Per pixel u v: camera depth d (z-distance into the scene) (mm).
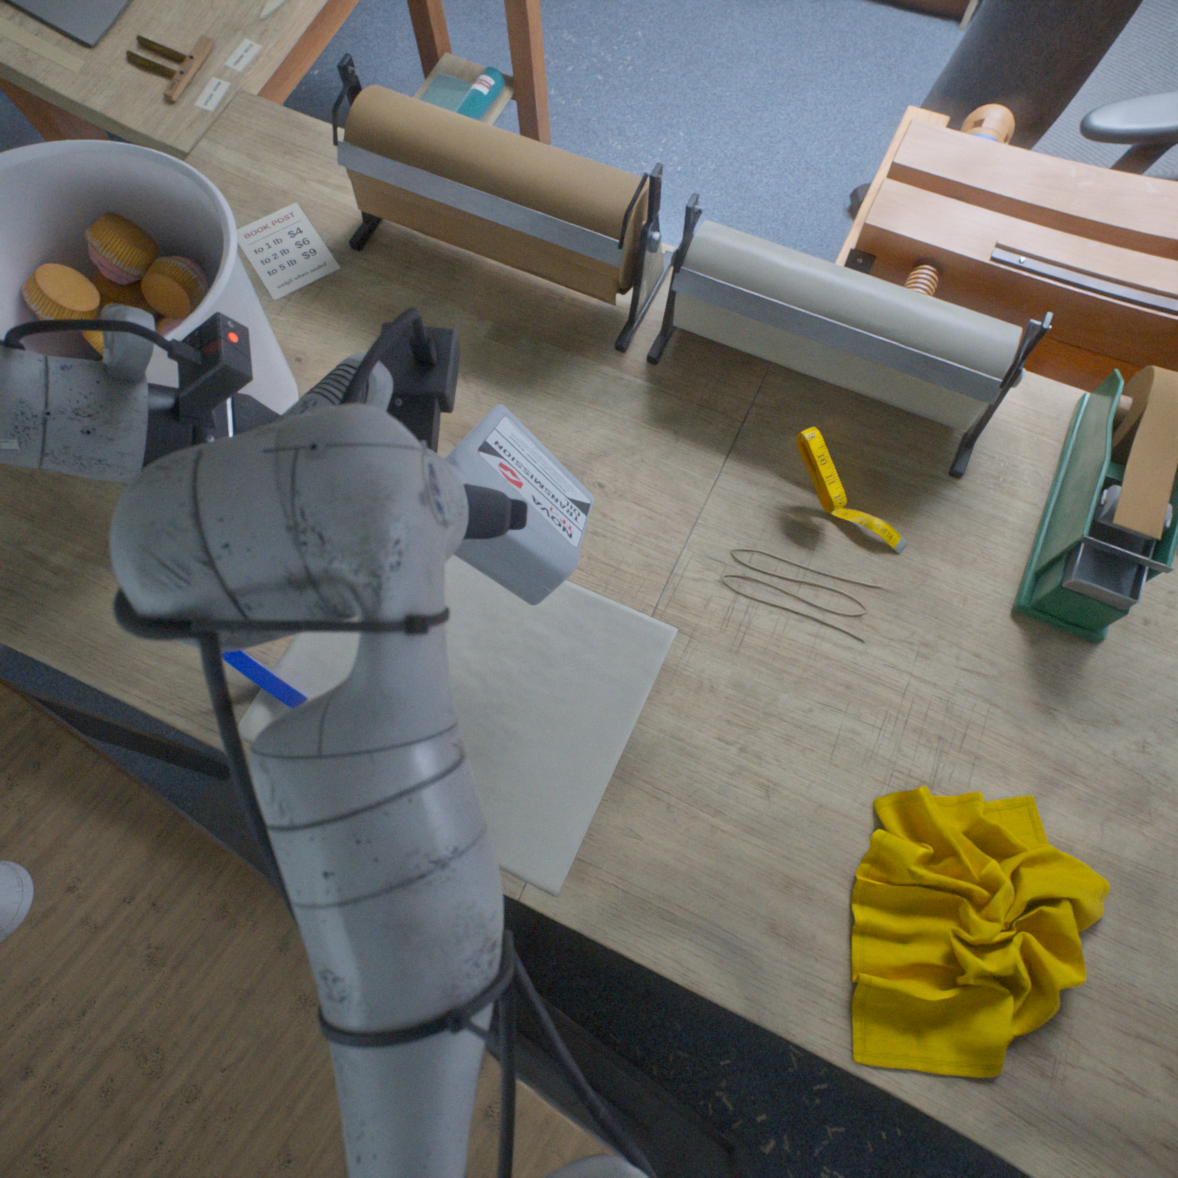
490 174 974
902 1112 1540
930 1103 781
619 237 953
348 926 259
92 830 967
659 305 1107
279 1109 866
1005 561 971
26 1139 870
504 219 986
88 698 1834
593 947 1643
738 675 926
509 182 971
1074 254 1151
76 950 923
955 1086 785
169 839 962
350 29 2562
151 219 926
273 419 603
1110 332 1165
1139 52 1720
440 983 263
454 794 275
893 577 966
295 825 260
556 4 2593
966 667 927
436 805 268
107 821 970
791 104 2436
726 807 876
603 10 2582
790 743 899
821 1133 1530
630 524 994
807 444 944
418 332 432
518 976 319
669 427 1041
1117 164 1535
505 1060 334
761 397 1054
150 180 880
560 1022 1475
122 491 1018
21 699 1023
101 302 938
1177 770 885
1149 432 883
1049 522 968
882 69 2476
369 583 251
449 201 1000
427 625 260
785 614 951
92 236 891
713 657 934
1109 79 1703
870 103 2432
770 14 2564
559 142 2397
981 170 1207
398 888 259
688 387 1061
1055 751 893
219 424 567
